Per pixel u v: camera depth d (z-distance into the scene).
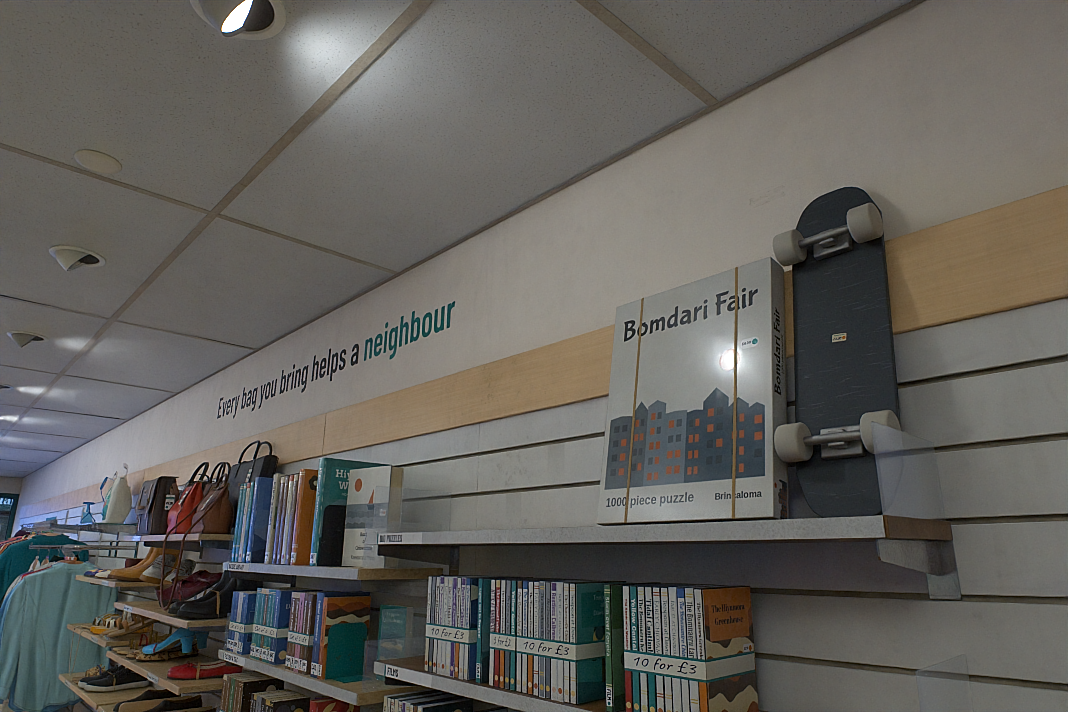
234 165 1.584
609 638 1.052
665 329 1.239
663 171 1.448
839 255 1.071
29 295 2.407
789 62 1.240
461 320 1.899
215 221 1.858
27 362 3.270
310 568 1.716
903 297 0.998
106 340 2.933
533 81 1.300
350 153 1.537
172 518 2.638
